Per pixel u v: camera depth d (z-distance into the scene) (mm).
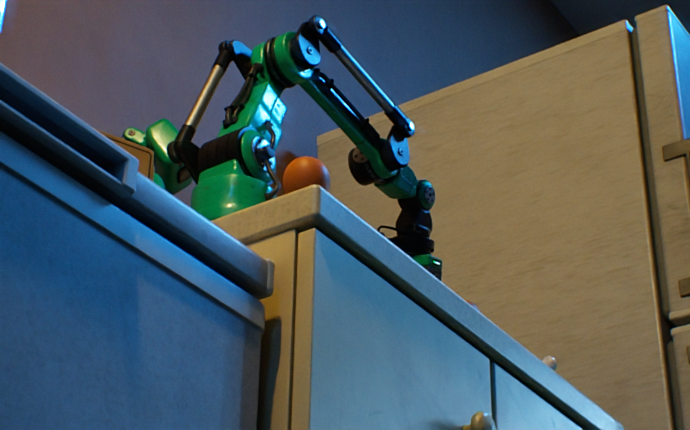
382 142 1820
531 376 1472
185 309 1065
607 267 2050
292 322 1165
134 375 994
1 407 880
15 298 917
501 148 2266
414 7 3140
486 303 2144
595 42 2254
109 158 1033
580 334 2025
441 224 2266
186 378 1043
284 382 1138
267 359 1160
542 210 2163
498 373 1419
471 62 3324
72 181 995
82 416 938
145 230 1048
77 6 2113
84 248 988
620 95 2178
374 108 2835
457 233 2238
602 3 3932
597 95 2203
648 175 2094
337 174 2451
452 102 2373
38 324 928
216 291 1102
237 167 1517
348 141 2473
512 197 2208
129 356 996
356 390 1180
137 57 2204
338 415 1146
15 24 1983
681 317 1948
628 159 2115
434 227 2271
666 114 2113
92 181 1019
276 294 1188
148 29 2251
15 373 898
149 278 1040
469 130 2322
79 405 939
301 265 1188
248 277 1140
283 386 1137
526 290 2113
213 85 1656
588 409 1573
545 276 2105
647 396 1921
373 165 1807
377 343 1232
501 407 1402
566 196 2149
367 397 1192
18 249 933
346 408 1159
